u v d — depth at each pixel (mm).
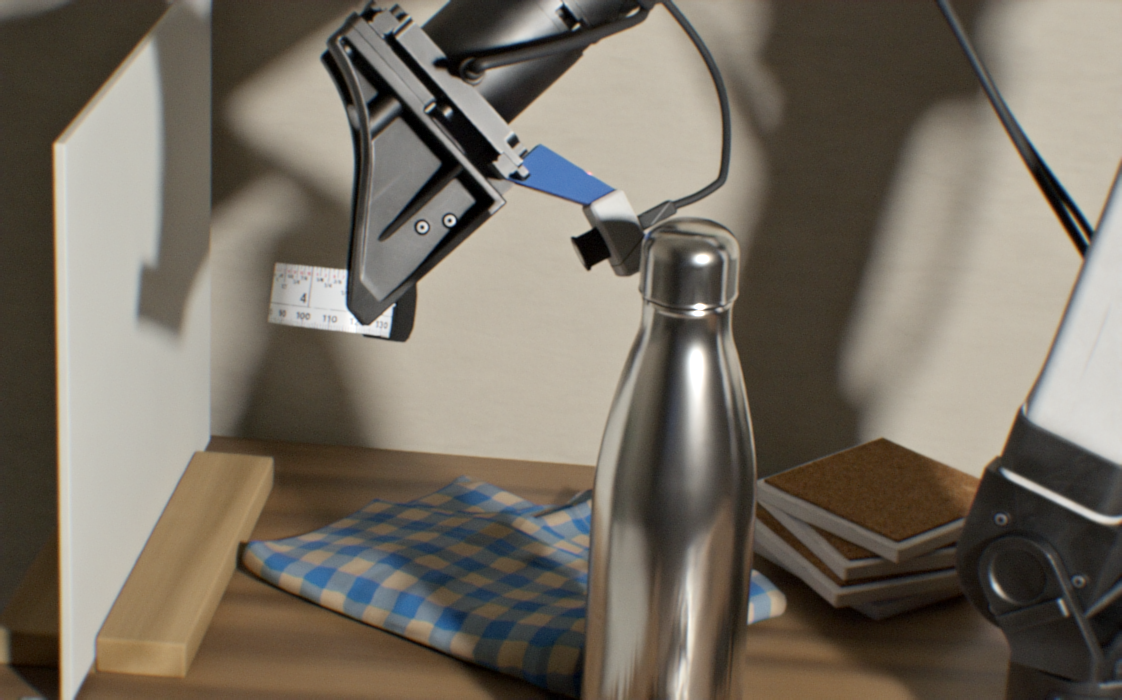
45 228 1645
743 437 1247
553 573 1466
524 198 1613
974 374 1624
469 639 1400
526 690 1388
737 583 1264
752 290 1619
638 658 1264
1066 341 1237
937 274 1606
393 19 1263
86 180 1296
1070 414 1242
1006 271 1602
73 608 1335
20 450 1694
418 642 1428
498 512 1531
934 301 1612
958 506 1507
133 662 1382
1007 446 1256
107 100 1324
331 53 1337
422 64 1270
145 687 1375
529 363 1646
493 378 1651
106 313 1354
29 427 1688
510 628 1396
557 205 1612
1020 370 1621
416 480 1604
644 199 1607
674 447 1232
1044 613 1254
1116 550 1254
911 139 1581
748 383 1638
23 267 1654
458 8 1292
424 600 1428
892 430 1640
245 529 1511
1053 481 1247
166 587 1430
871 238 1602
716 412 1234
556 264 1624
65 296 1277
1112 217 1211
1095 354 1232
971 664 1434
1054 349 1242
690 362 1228
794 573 1516
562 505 1562
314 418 1670
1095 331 1229
